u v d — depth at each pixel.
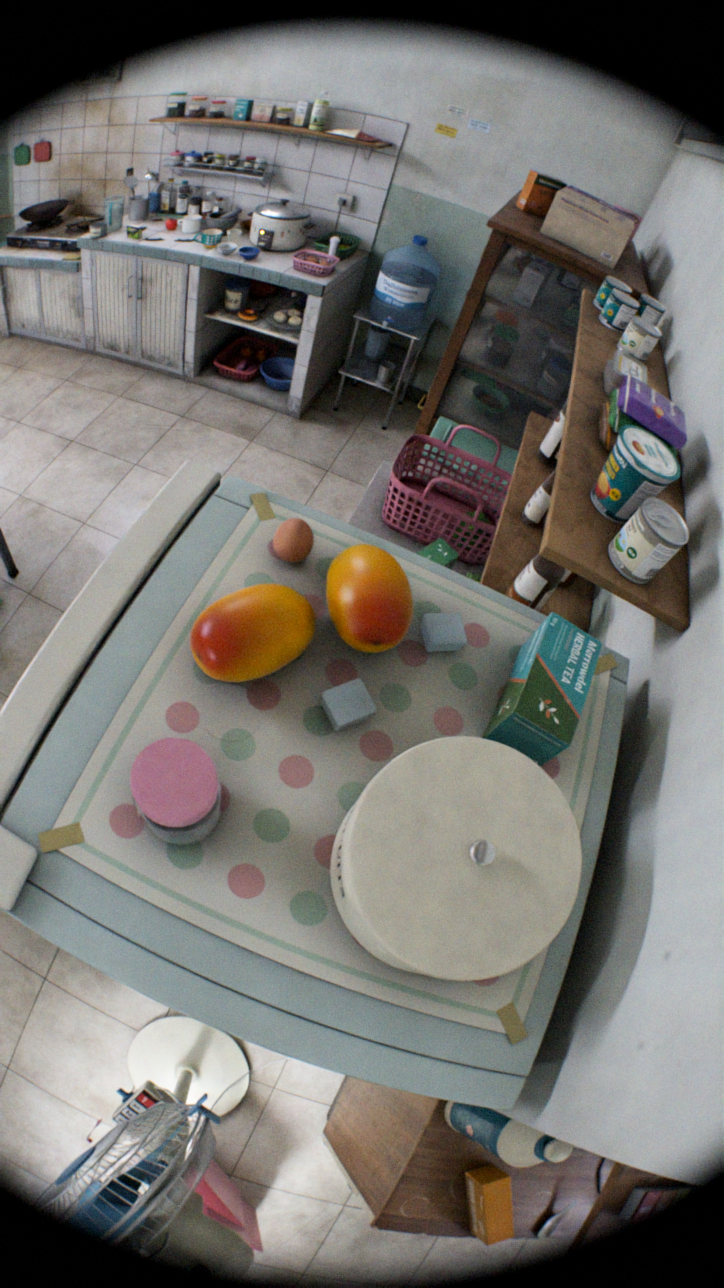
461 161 1.777
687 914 0.405
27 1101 1.188
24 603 2.025
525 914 0.407
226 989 0.418
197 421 2.655
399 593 0.548
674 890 0.442
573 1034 0.456
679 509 0.733
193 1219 0.439
